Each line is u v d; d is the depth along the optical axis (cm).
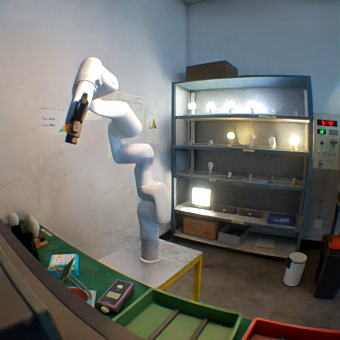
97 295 60.5
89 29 146.5
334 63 180.1
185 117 238.5
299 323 111.1
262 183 202.9
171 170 255.7
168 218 103.5
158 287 88.4
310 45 191.6
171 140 251.2
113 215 192.6
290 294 147.6
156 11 213.4
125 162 96.6
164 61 237.2
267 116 192.3
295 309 127.6
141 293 64.0
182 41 265.7
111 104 81.9
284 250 205.7
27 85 113.6
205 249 244.6
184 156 291.2
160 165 248.1
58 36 124.8
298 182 194.0
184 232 262.7
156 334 44.5
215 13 246.4
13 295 7.1
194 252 119.9
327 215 206.8
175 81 259.8
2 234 28.7
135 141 210.6
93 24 148.5
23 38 101.6
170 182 267.8
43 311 6.7
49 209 137.5
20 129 114.6
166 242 132.6
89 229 169.6
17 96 108.9
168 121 254.4
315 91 200.0
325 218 208.3
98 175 175.7
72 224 155.0
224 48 249.6
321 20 174.9
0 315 5.5
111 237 191.3
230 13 235.8
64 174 147.7
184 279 186.8
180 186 288.4
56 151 140.5
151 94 224.1
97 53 158.8
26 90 113.8
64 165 147.2
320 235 212.3
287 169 227.6
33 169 125.6
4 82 98.6
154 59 221.8
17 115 111.3
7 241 26.8
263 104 233.4
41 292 17.7
